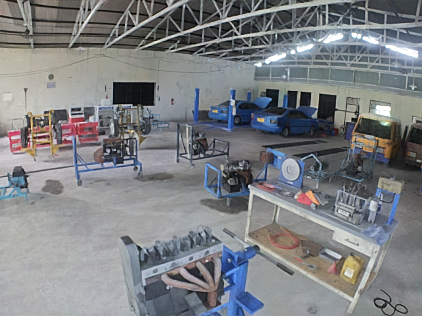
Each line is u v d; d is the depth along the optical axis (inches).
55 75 413.18
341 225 79.81
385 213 164.07
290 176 115.28
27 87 384.42
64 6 284.74
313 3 181.68
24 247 101.27
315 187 213.95
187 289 44.95
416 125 287.60
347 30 471.64
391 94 447.03
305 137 496.59
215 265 45.76
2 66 344.70
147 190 187.52
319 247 110.53
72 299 78.02
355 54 350.18
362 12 292.66
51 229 121.27
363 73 471.51
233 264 51.64
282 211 165.70
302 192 108.39
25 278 82.22
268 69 684.18
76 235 119.99
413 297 81.66
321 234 137.25
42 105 413.71
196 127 528.15
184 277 41.85
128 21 380.52
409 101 416.99
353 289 81.25
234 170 171.72
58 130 243.77
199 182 211.16
